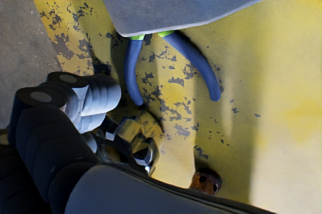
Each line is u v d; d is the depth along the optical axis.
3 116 2.204
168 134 0.541
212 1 0.275
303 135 0.481
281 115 0.479
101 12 0.499
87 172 0.170
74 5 0.507
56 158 0.181
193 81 0.498
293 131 0.483
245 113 0.493
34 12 1.858
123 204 0.160
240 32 0.454
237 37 0.458
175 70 0.499
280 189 0.522
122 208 0.160
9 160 0.223
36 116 0.203
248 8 0.441
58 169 0.178
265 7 0.435
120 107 0.536
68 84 0.242
